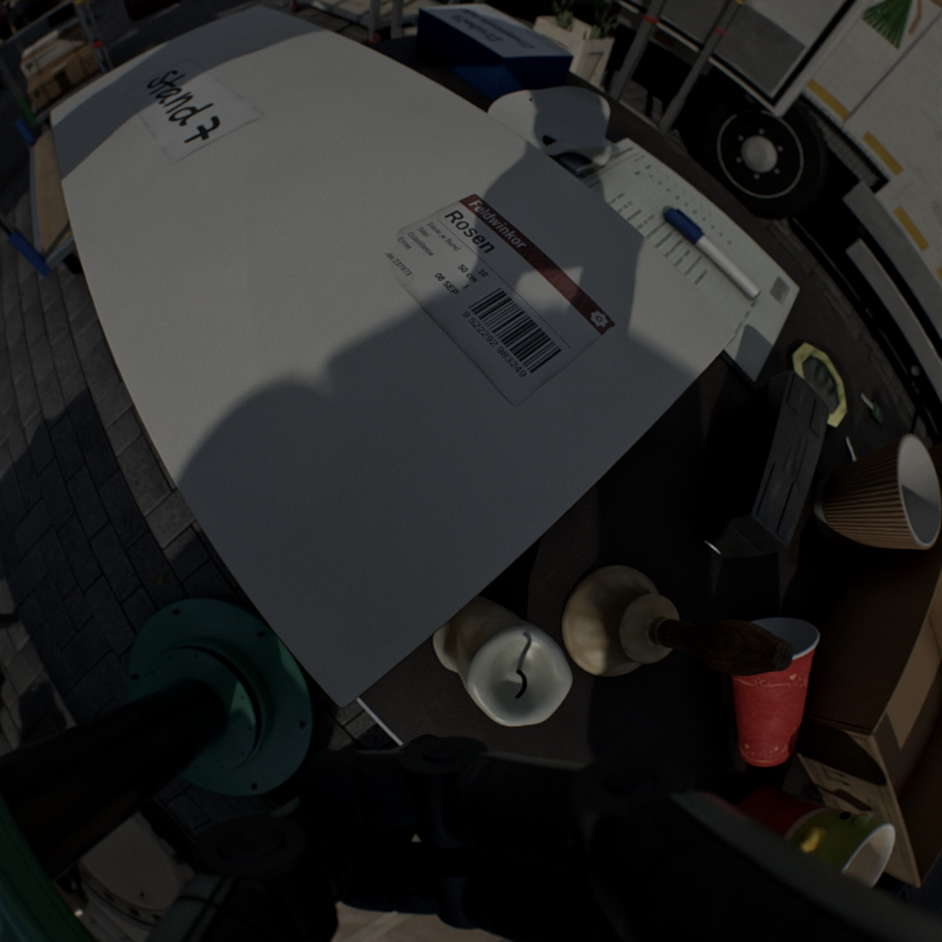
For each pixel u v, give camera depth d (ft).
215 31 0.727
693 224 1.224
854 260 4.141
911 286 3.532
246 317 0.522
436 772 0.185
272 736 2.671
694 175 1.434
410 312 0.563
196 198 0.557
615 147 1.300
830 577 1.078
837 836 0.508
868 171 3.184
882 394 1.356
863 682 0.726
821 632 1.014
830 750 0.744
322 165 0.610
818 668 0.905
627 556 0.977
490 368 0.561
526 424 0.552
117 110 0.592
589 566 0.956
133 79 0.631
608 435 0.569
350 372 0.529
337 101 0.665
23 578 2.550
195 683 2.355
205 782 2.431
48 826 0.604
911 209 2.912
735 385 1.164
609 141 1.305
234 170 0.583
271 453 0.488
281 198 0.580
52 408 2.997
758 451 0.916
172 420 0.472
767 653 0.445
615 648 0.786
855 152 3.155
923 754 0.976
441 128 0.678
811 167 3.786
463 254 0.600
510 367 0.566
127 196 0.537
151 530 3.002
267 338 0.521
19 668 2.302
